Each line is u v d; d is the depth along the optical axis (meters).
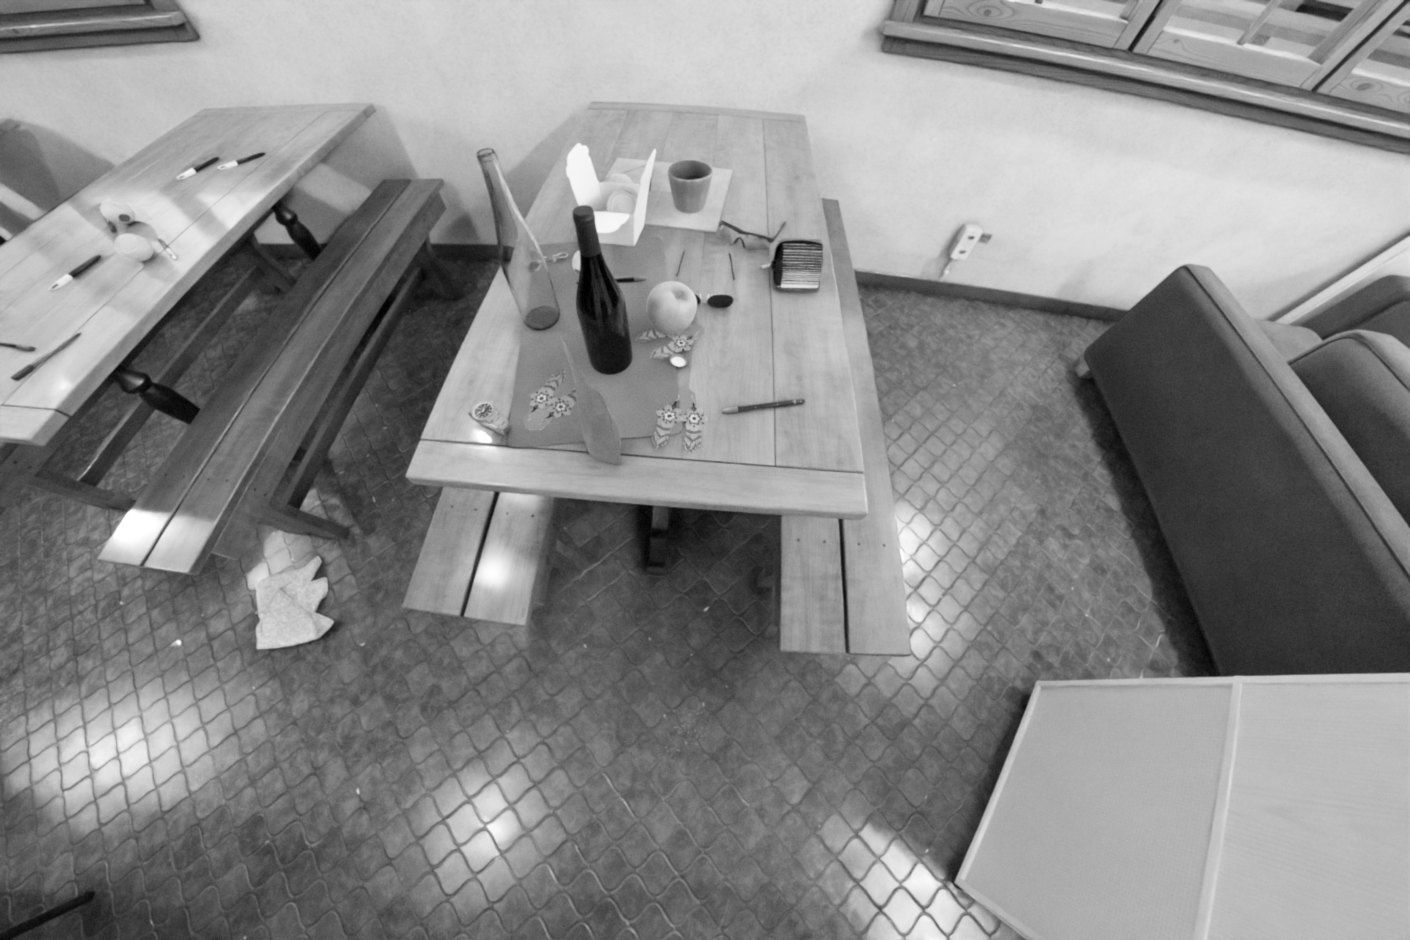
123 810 0.950
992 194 1.571
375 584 1.284
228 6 1.148
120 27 1.125
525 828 1.008
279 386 1.100
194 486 0.945
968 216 1.667
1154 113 1.243
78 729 1.027
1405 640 0.788
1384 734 0.474
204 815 0.962
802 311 0.873
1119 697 0.894
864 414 1.116
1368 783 0.461
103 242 0.963
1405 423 0.892
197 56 1.264
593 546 1.381
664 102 1.404
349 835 0.970
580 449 0.701
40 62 1.257
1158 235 1.609
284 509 1.132
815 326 0.854
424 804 1.016
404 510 1.409
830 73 1.283
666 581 1.337
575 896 0.943
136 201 1.059
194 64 1.285
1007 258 1.814
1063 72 1.172
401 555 1.335
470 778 1.053
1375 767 0.464
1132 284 1.834
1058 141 1.367
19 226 1.887
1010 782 1.014
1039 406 1.734
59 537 1.291
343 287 1.299
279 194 1.105
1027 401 1.742
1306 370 1.098
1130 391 1.538
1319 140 1.220
